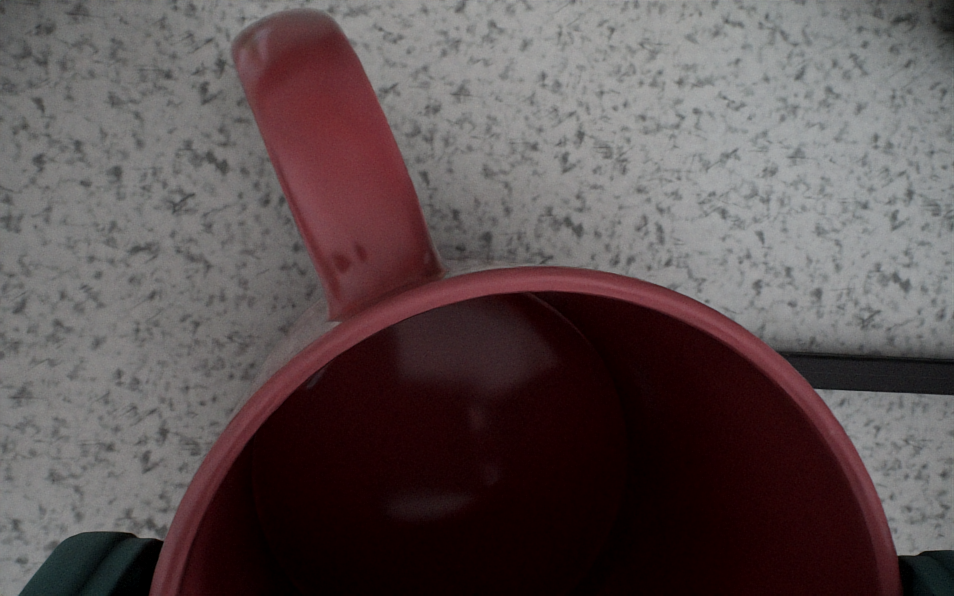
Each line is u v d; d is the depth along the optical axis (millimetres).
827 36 208
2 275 188
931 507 217
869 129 210
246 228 193
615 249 204
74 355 190
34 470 190
